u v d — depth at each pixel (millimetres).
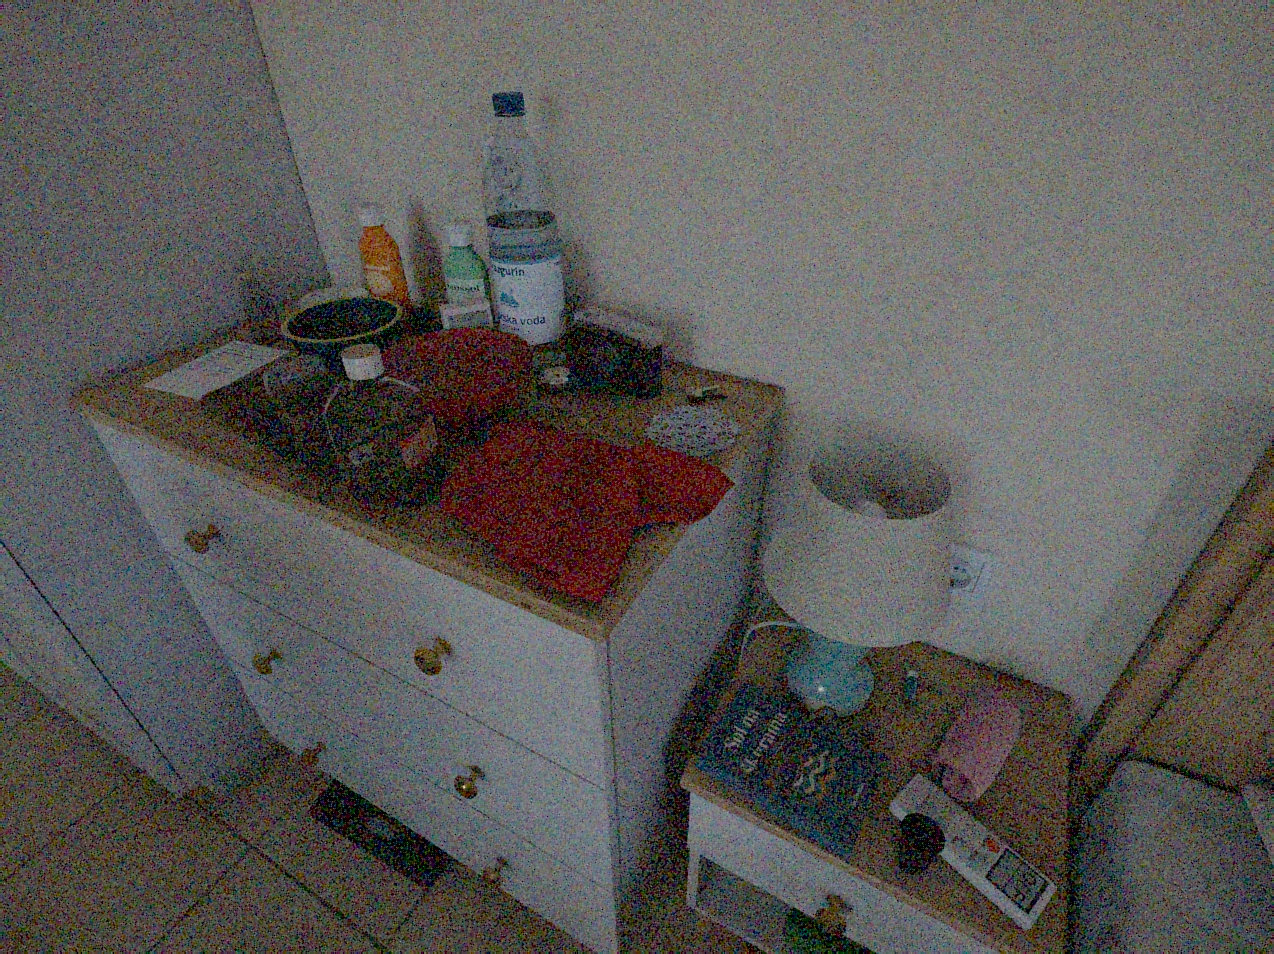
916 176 658
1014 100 591
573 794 738
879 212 691
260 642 1011
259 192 1037
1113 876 743
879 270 721
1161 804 755
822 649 812
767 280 789
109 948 1098
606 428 773
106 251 884
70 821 1267
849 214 707
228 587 951
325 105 984
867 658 930
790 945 965
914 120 635
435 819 1041
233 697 1251
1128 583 765
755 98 693
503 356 827
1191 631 713
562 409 810
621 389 843
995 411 738
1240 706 718
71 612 967
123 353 934
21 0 752
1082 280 636
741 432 762
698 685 920
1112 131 570
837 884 749
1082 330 657
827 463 778
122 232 894
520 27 777
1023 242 643
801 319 793
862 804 743
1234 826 733
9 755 1380
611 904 856
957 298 697
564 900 938
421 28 841
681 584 722
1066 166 597
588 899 888
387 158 978
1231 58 516
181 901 1152
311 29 926
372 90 928
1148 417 668
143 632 1067
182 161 933
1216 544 669
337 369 864
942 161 641
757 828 771
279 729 1227
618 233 854
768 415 812
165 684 1125
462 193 944
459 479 663
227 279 1031
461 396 690
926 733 836
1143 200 584
